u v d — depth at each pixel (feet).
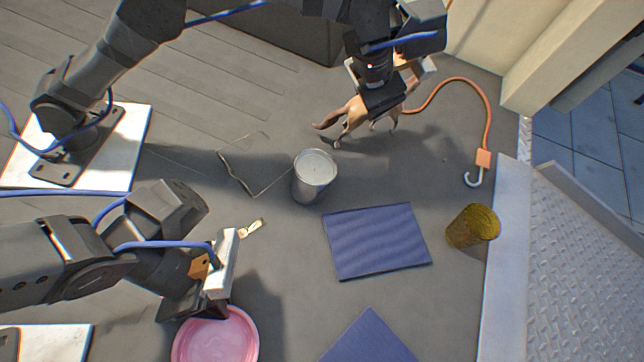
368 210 2.144
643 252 2.929
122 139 2.073
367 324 1.797
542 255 2.289
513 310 2.004
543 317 2.071
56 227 0.972
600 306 2.410
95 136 1.970
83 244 0.987
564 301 2.228
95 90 1.541
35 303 0.922
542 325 2.041
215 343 1.632
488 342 1.883
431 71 1.738
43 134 1.995
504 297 2.035
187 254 1.441
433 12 1.405
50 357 1.480
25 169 1.872
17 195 1.120
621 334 2.414
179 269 1.357
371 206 2.164
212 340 1.636
